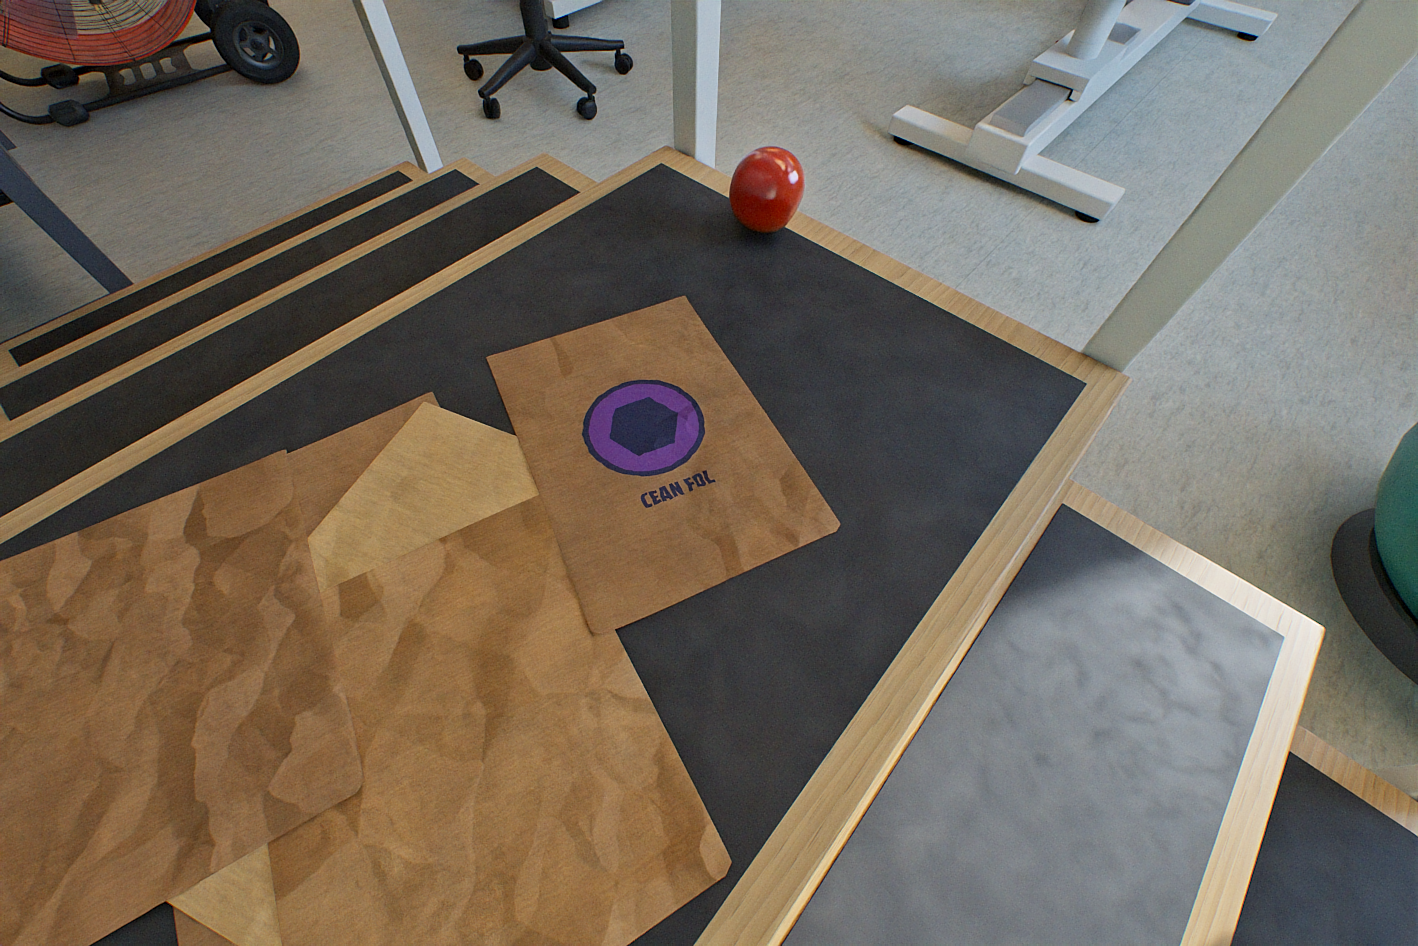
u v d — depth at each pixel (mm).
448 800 344
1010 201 1479
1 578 419
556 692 378
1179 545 615
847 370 541
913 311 586
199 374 679
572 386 525
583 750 360
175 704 371
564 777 352
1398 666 845
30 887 321
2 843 332
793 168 579
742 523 450
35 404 795
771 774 357
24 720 368
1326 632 874
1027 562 601
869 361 547
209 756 355
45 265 1302
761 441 493
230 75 1804
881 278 613
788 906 323
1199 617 570
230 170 1517
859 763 362
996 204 1471
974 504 463
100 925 311
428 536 440
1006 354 554
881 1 2182
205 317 892
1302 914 564
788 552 438
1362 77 346
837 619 410
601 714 372
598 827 338
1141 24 1777
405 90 1191
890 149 1610
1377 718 808
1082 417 516
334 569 424
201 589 415
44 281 1273
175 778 349
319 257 973
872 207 1458
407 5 2113
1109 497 1000
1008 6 2169
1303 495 1006
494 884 323
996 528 454
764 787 353
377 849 330
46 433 630
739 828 341
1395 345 1210
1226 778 493
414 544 436
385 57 1132
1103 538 617
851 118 1701
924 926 436
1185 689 533
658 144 1610
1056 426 507
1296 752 645
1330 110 362
